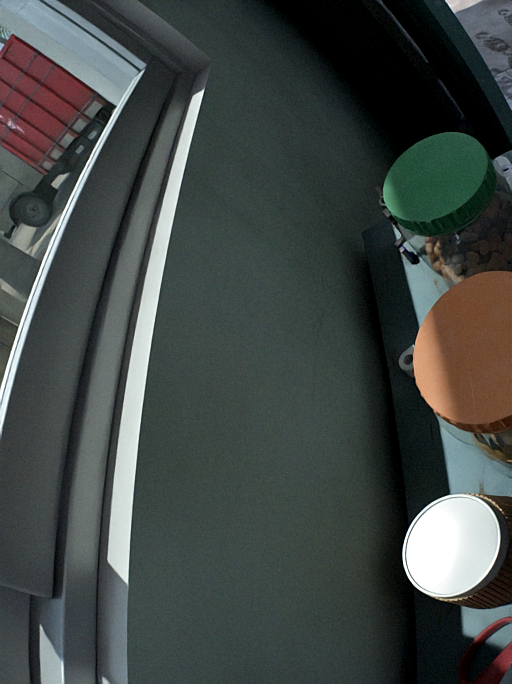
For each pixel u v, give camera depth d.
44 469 0.233
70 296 0.297
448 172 0.364
